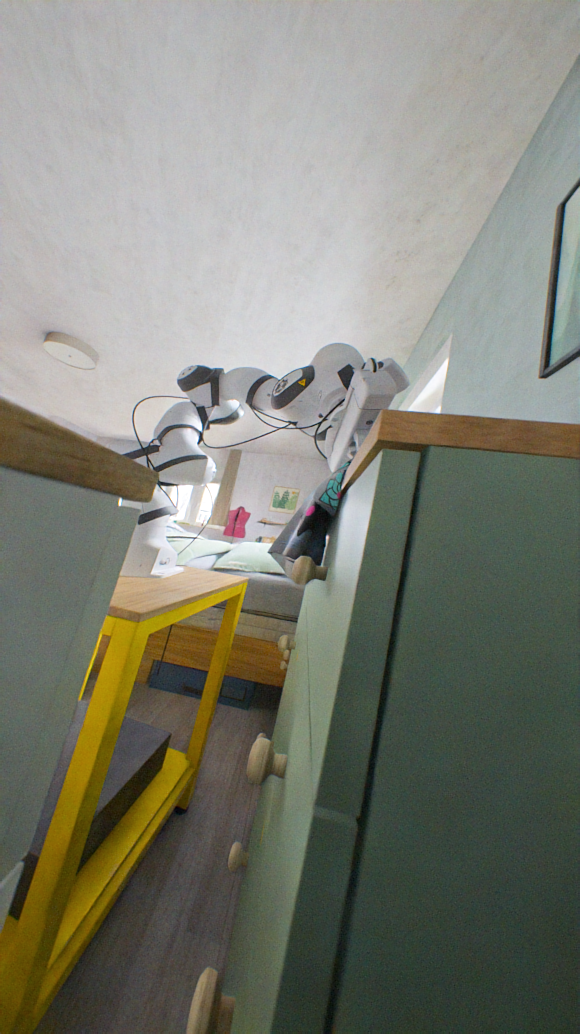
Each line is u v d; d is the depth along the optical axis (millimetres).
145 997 426
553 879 102
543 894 102
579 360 583
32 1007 327
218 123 1088
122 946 473
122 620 379
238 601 783
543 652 116
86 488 104
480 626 120
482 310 1089
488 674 117
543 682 114
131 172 1282
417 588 126
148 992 431
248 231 1459
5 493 76
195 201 1359
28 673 96
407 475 138
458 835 107
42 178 1357
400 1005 100
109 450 110
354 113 1013
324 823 115
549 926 100
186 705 1132
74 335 2545
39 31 936
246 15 853
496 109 959
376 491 138
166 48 933
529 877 103
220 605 1208
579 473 128
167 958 467
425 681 119
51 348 2641
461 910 103
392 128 1035
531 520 126
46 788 120
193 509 5393
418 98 959
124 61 972
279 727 460
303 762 163
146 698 1139
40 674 101
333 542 276
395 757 115
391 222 1328
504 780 109
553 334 663
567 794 106
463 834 107
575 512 125
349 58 901
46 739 114
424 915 104
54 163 1291
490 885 104
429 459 136
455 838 107
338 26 849
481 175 1125
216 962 470
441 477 134
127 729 688
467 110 970
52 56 984
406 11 810
